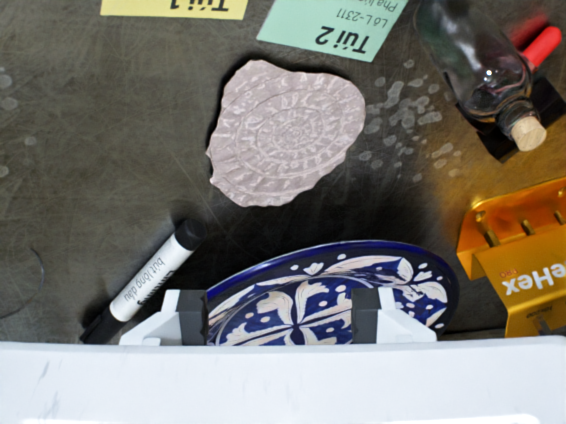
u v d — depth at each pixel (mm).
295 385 213
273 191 466
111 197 434
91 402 206
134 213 450
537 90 463
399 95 441
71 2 329
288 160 448
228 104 400
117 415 201
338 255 485
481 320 706
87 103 377
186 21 358
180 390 211
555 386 208
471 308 680
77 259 466
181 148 422
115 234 459
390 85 433
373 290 274
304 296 555
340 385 213
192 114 405
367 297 270
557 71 466
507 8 412
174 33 361
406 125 463
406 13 395
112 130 396
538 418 196
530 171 542
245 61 388
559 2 419
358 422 199
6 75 347
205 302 275
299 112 420
